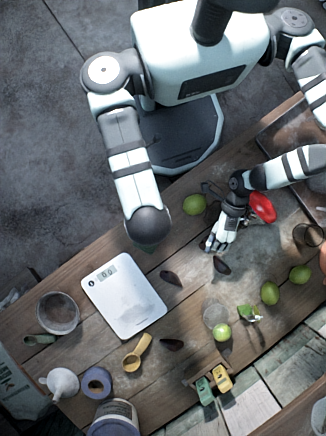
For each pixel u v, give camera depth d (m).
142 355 0.952
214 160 1.032
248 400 0.860
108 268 0.940
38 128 1.726
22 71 1.729
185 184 1.013
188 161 1.597
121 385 0.933
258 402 0.827
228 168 1.037
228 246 0.917
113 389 0.928
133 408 0.914
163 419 0.944
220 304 1.003
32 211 1.690
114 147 0.617
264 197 0.964
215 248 0.915
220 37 0.647
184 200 0.974
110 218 1.757
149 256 0.980
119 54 0.647
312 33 0.709
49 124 1.737
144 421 0.934
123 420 0.801
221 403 0.917
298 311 1.042
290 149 1.072
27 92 1.727
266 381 0.894
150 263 0.979
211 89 0.802
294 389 0.791
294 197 1.066
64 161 1.738
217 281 1.006
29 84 1.732
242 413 0.821
